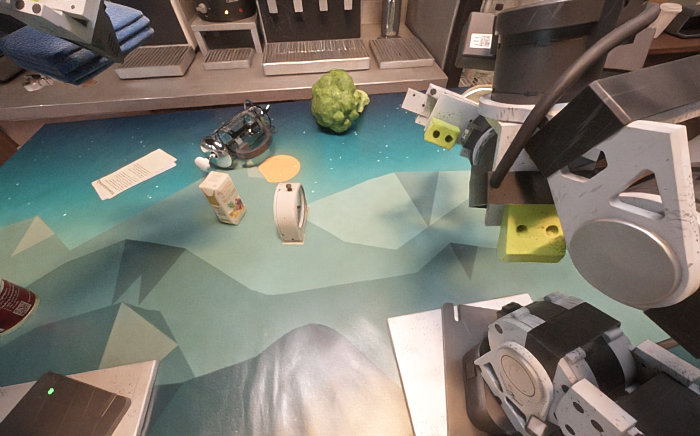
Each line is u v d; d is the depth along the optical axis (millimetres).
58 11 182
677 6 1227
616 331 195
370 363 364
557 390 196
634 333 387
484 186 172
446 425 314
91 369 361
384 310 410
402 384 341
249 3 1026
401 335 377
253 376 355
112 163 636
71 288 435
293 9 968
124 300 422
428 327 384
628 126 108
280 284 438
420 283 438
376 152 658
